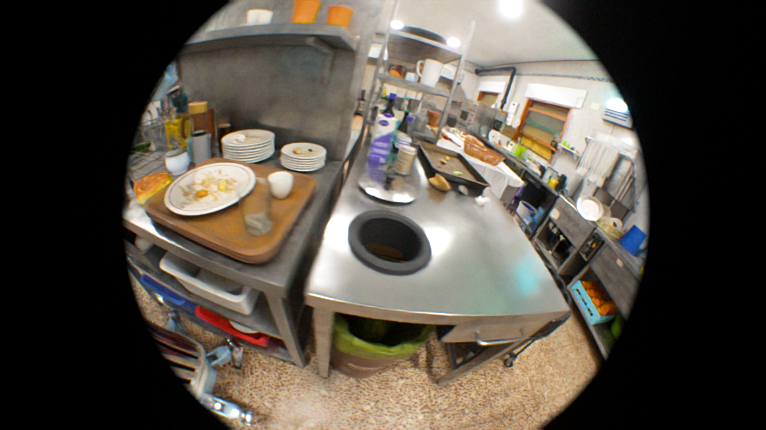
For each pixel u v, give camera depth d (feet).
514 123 13.433
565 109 8.398
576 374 2.962
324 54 1.903
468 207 2.472
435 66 3.774
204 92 1.972
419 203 2.222
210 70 1.800
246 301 1.650
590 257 4.707
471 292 1.349
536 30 6.348
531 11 5.027
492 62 15.806
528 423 2.129
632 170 3.400
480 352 2.798
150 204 0.958
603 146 4.196
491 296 1.348
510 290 1.434
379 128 2.581
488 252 1.798
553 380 2.914
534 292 1.461
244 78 1.965
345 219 1.690
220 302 1.679
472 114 14.893
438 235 1.828
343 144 2.550
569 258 5.503
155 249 1.469
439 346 3.641
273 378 2.364
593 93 5.973
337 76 2.072
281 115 2.316
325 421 2.039
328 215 3.170
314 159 2.096
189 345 1.417
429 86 3.849
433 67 3.791
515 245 2.028
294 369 2.628
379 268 1.333
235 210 1.313
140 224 0.886
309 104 2.258
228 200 1.269
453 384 2.947
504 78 14.793
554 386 2.775
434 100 22.361
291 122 2.380
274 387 2.244
